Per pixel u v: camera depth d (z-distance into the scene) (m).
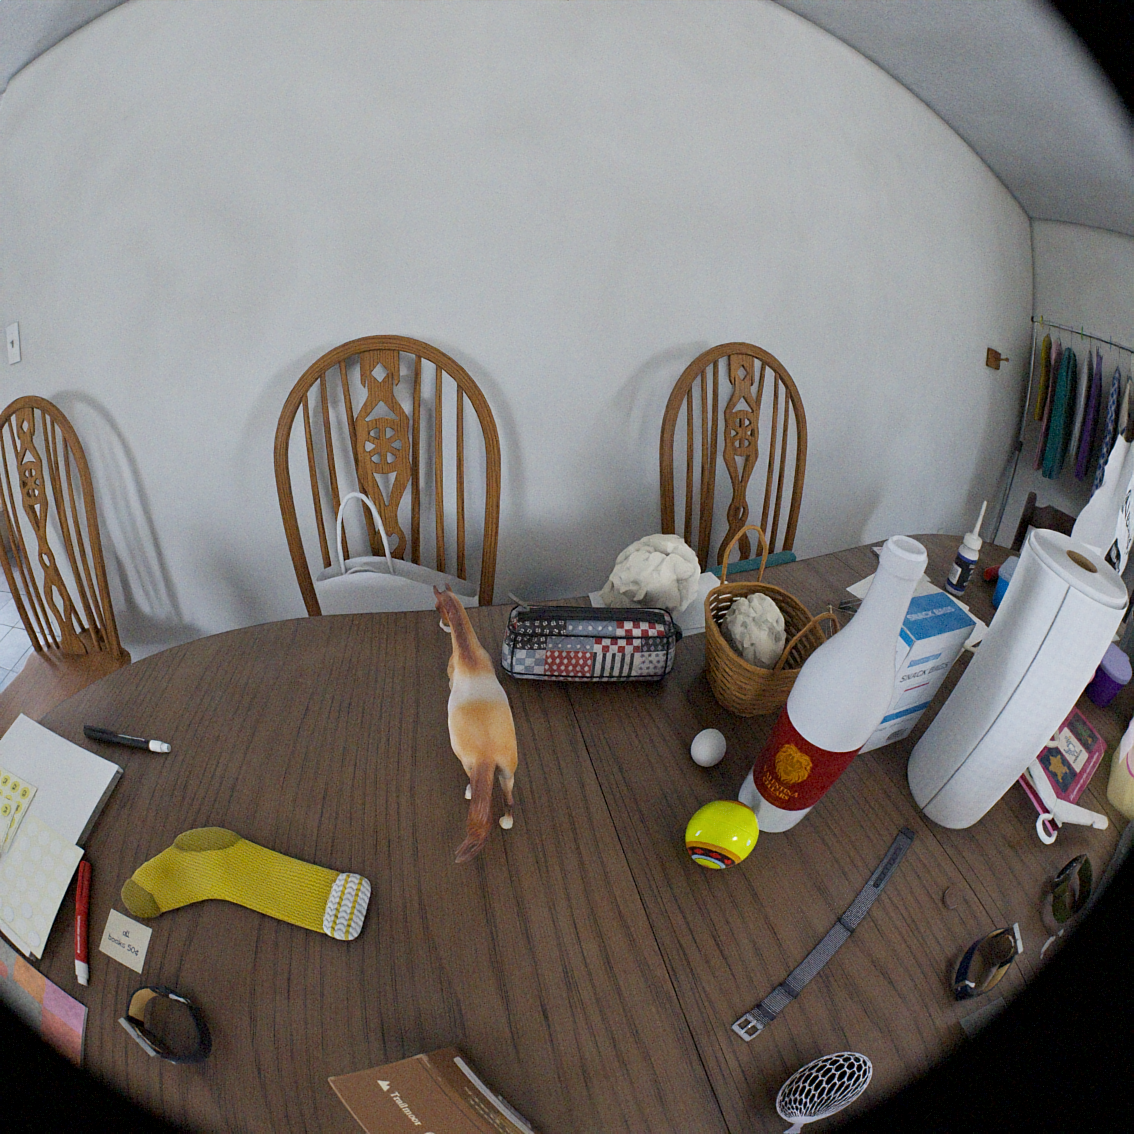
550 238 0.868
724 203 0.878
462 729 0.293
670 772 0.359
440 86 0.705
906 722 0.307
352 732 0.408
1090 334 0.686
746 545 1.027
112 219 0.655
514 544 1.112
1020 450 1.327
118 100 0.522
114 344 0.767
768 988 0.131
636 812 0.322
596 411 1.022
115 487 0.885
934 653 0.271
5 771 0.190
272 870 0.240
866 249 0.959
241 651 0.505
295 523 0.854
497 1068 0.105
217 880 0.213
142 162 0.623
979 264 1.027
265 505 0.976
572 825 0.314
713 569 0.916
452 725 0.299
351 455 0.970
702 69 0.734
